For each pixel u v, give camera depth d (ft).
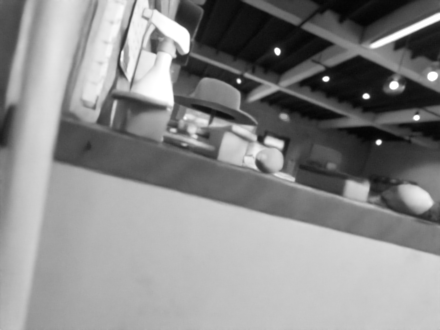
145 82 1.496
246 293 0.918
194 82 24.237
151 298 0.844
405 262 1.064
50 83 0.559
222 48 16.427
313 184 1.272
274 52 14.172
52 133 0.592
